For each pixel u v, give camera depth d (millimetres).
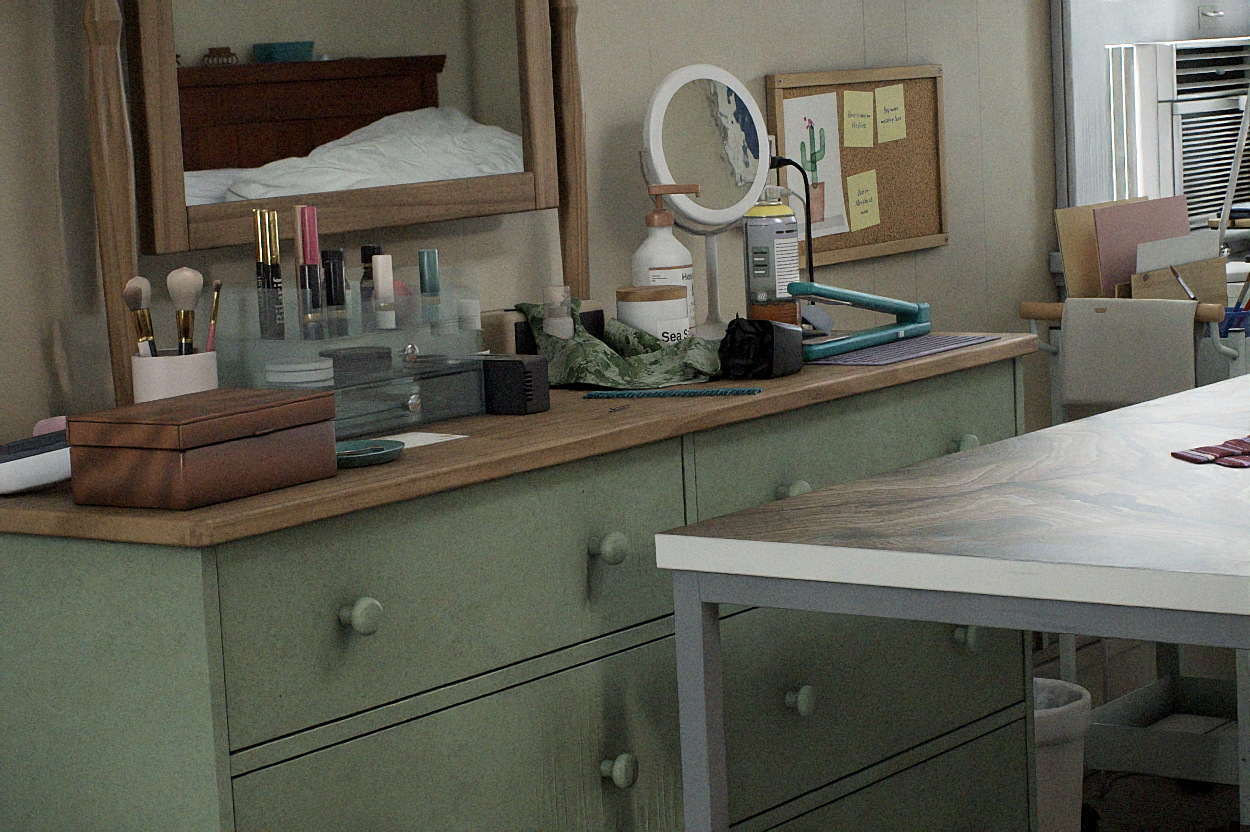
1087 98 4575
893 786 3274
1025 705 3515
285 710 2466
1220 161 4950
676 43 3712
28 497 2534
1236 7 5100
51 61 2864
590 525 2803
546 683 2755
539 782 2751
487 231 3418
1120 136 4797
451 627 2639
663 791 2915
